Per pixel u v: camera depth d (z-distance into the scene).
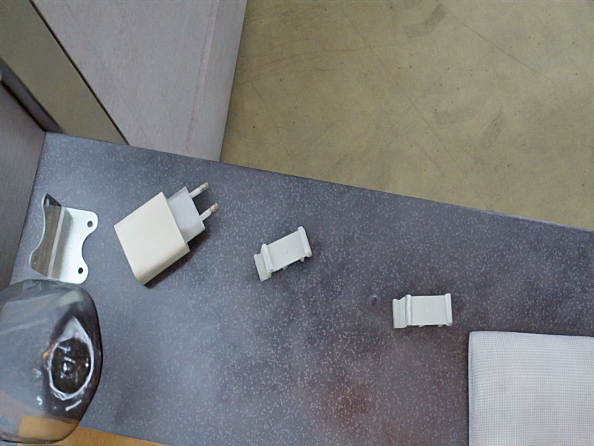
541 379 0.443
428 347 0.471
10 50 0.505
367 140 1.456
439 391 0.463
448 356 0.469
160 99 0.987
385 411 0.461
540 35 1.506
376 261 0.487
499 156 1.439
